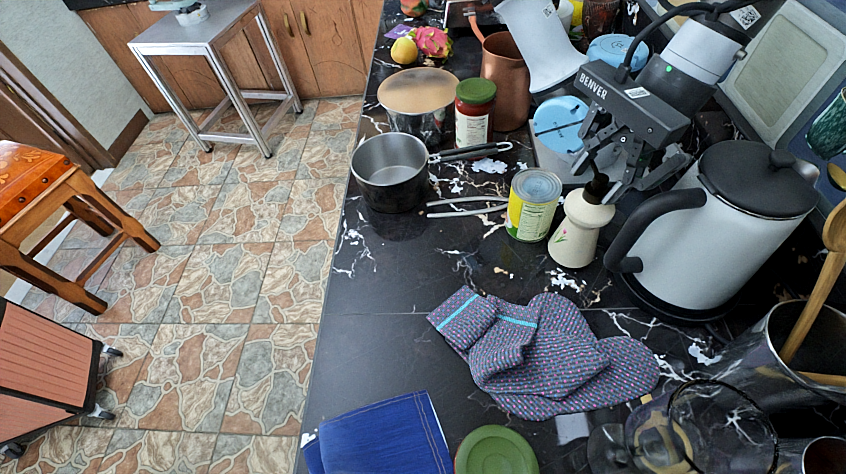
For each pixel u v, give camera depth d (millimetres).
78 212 1632
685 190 396
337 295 595
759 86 515
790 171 379
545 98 521
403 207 672
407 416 470
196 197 1892
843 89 397
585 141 481
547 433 451
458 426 466
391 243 646
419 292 585
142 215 1853
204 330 1432
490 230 643
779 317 396
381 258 630
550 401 468
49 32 1740
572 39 1000
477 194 695
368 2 1835
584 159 482
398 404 479
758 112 520
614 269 496
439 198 698
